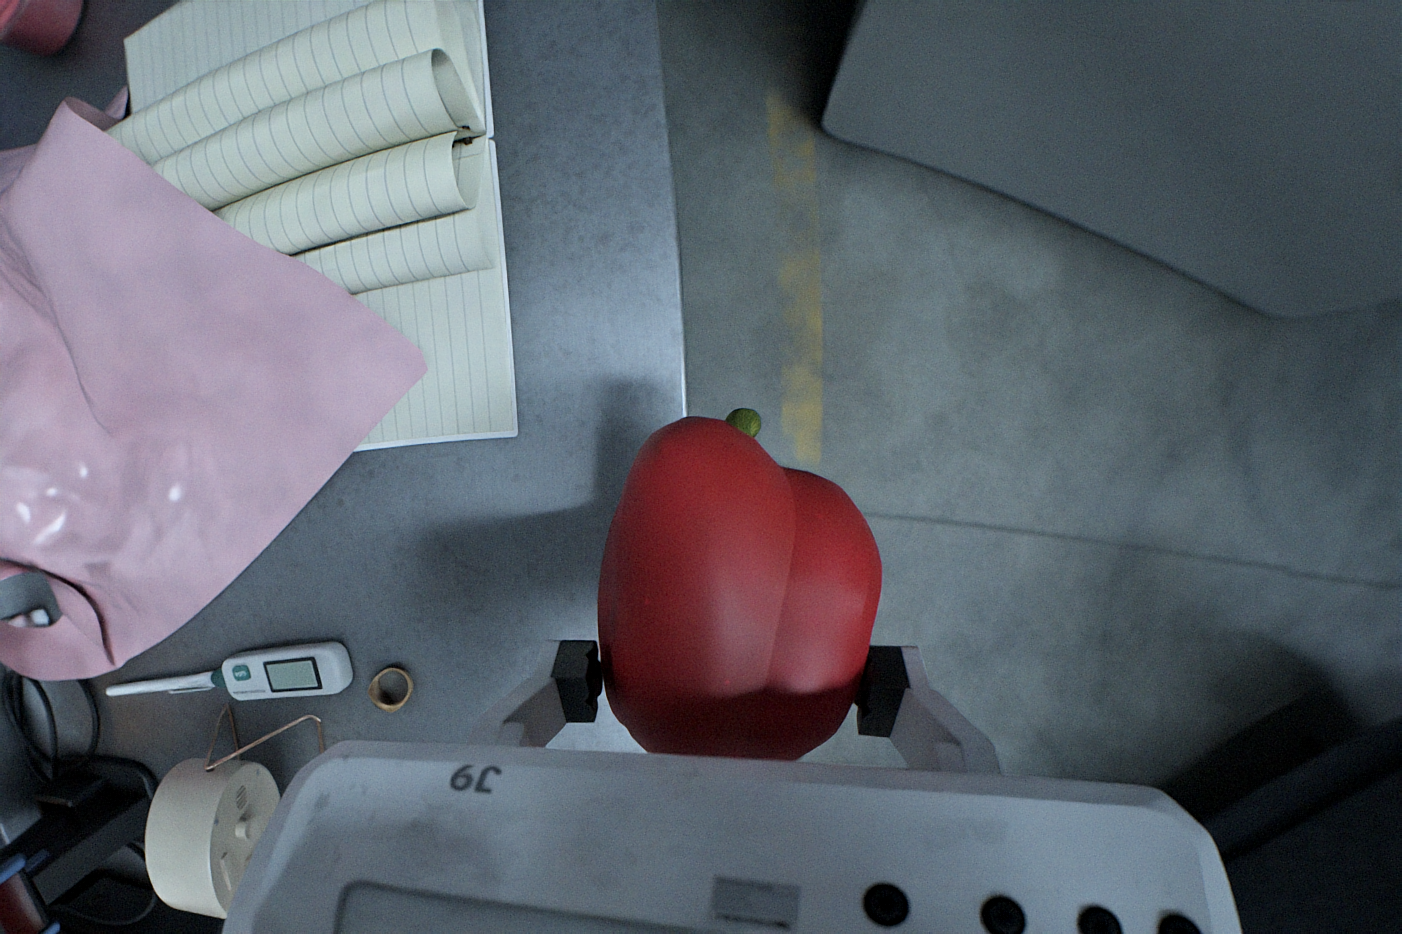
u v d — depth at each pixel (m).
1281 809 0.529
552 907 0.108
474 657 0.331
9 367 0.317
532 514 0.281
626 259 0.205
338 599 0.345
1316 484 0.462
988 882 0.079
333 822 0.138
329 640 0.362
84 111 0.178
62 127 0.163
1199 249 0.390
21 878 0.391
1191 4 0.182
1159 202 0.368
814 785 0.102
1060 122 0.349
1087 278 0.517
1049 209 0.487
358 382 0.257
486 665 0.331
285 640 0.374
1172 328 0.488
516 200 0.206
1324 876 0.429
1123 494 0.633
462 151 0.189
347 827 0.136
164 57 0.201
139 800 0.490
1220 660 0.646
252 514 0.335
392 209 0.181
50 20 0.189
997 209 0.531
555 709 0.162
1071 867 0.073
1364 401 0.384
